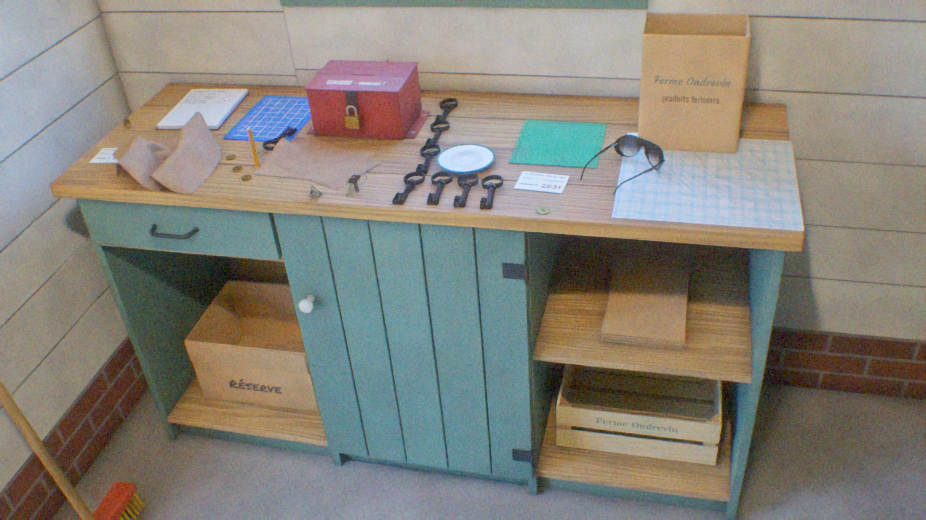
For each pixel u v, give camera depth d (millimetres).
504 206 1721
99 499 2338
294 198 1812
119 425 2561
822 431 2330
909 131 1955
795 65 1934
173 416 2446
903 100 1917
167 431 2485
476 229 1758
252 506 2281
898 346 2305
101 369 2457
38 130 2130
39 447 1986
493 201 1739
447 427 2136
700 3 1909
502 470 2181
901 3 1798
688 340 1945
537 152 1885
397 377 2074
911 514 2085
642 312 1997
